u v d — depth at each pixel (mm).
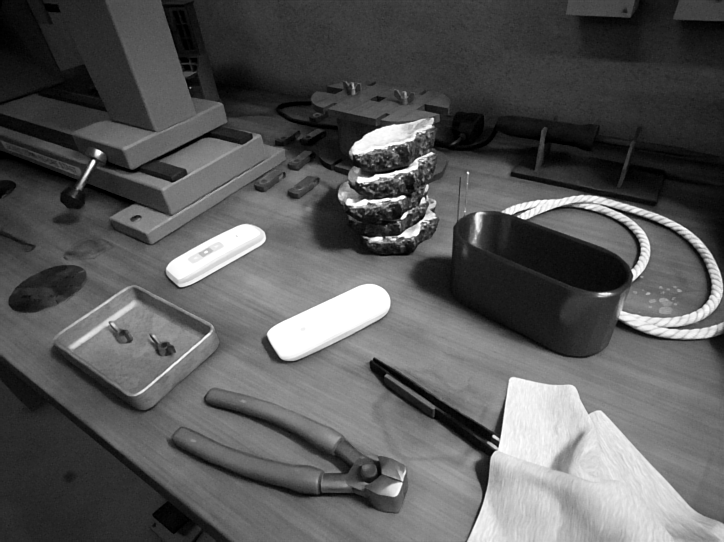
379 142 503
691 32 571
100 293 508
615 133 683
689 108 616
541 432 337
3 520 1174
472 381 383
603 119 681
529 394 368
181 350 428
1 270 556
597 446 313
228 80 1068
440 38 745
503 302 410
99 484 1230
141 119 597
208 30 1013
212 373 410
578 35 638
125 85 573
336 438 332
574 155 662
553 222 551
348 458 323
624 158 661
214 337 421
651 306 434
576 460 294
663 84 617
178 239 581
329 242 552
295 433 346
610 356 393
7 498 1218
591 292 350
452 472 325
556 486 280
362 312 434
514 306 403
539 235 423
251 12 922
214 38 1017
